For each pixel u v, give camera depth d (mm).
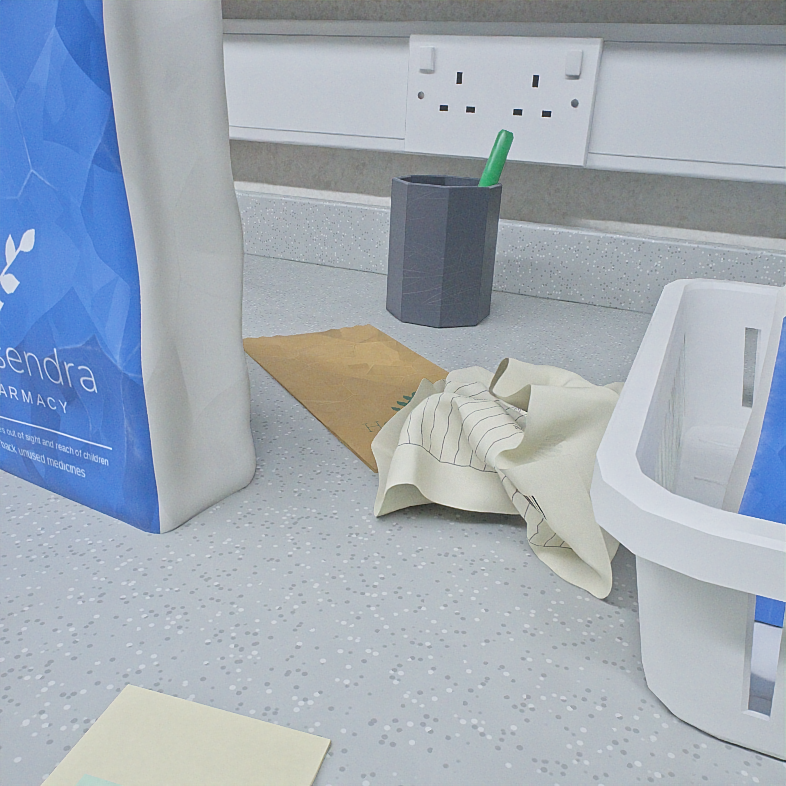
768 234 574
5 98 237
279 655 223
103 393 266
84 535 276
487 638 234
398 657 224
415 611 245
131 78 228
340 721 200
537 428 247
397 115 617
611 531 177
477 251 529
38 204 250
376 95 619
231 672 215
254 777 181
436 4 619
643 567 191
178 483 280
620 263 606
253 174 742
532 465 239
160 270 254
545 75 552
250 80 661
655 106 537
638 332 558
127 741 189
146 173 241
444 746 194
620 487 174
